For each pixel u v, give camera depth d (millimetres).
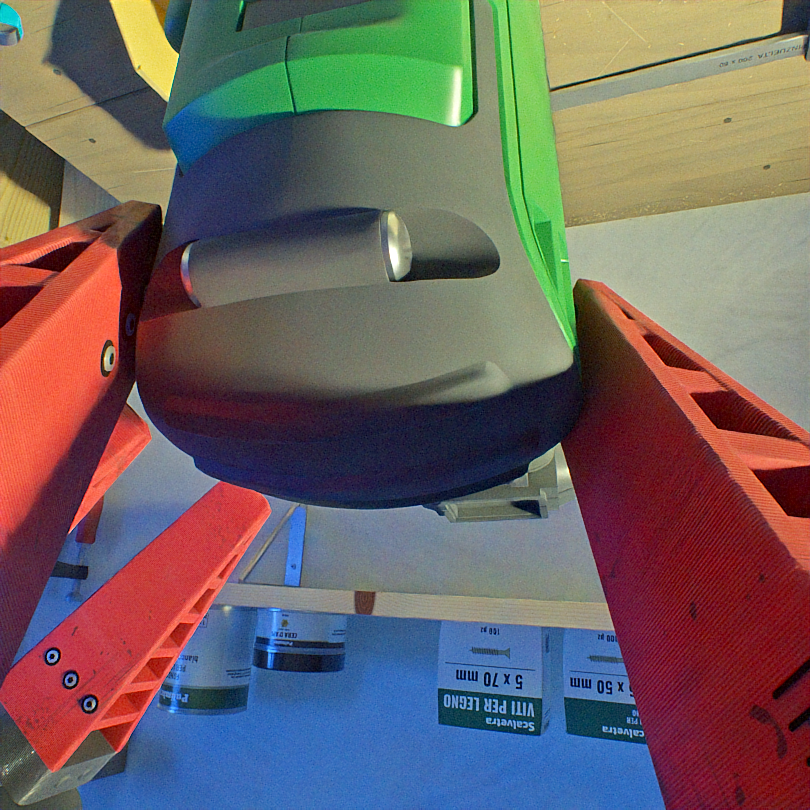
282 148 65
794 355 680
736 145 627
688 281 744
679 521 59
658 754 57
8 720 170
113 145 679
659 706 58
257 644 671
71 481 61
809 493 61
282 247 60
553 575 707
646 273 766
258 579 839
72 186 1128
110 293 65
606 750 638
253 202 63
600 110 595
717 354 707
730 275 729
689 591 56
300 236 60
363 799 712
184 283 63
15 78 593
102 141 674
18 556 51
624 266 779
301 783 741
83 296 58
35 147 1147
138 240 72
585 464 80
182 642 187
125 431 114
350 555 802
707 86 558
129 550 933
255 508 182
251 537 184
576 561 702
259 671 798
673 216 775
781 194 695
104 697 169
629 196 716
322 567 811
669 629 58
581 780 638
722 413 69
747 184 683
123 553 936
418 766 702
